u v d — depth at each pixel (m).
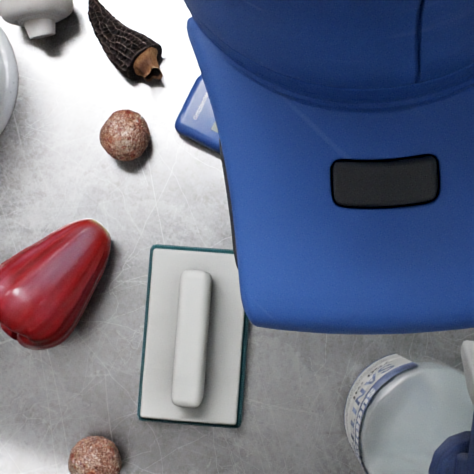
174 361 0.492
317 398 0.532
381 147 0.167
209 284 0.495
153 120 0.548
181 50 0.550
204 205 0.543
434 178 0.165
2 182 0.549
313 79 0.154
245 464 0.530
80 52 0.553
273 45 0.148
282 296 0.175
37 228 0.546
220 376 0.514
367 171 0.167
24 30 0.555
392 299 0.171
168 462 0.532
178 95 0.548
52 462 0.535
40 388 0.539
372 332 0.178
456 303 0.170
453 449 0.336
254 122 0.171
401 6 0.127
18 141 0.550
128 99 0.550
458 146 0.165
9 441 0.537
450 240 0.168
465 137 0.164
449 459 0.334
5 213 0.547
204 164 0.545
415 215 0.168
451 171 0.166
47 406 0.538
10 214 0.547
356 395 0.477
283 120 0.169
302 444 0.530
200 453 0.532
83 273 0.502
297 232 0.172
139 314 0.540
